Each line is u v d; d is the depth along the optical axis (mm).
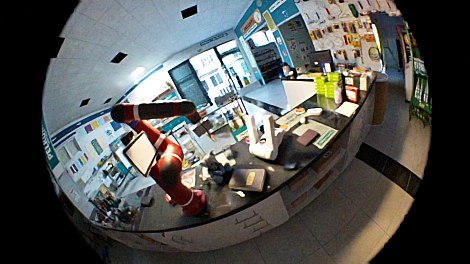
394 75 1226
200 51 6193
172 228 454
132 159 348
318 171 828
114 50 1826
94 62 1355
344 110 707
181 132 5705
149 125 598
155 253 682
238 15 4423
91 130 2940
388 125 857
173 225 481
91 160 2337
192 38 4992
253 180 595
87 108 2490
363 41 1066
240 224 625
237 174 685
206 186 743
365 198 541
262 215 651
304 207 988
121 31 1443
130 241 560
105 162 3272
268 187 556
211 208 560
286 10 2412
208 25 4358
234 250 793
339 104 816
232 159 904
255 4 3240
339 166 1003
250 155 858
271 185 561
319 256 348
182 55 5965
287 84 2416
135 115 421
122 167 4041
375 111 1041
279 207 678
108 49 1551
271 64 7613
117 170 3727
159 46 3788
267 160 739
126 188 2897
